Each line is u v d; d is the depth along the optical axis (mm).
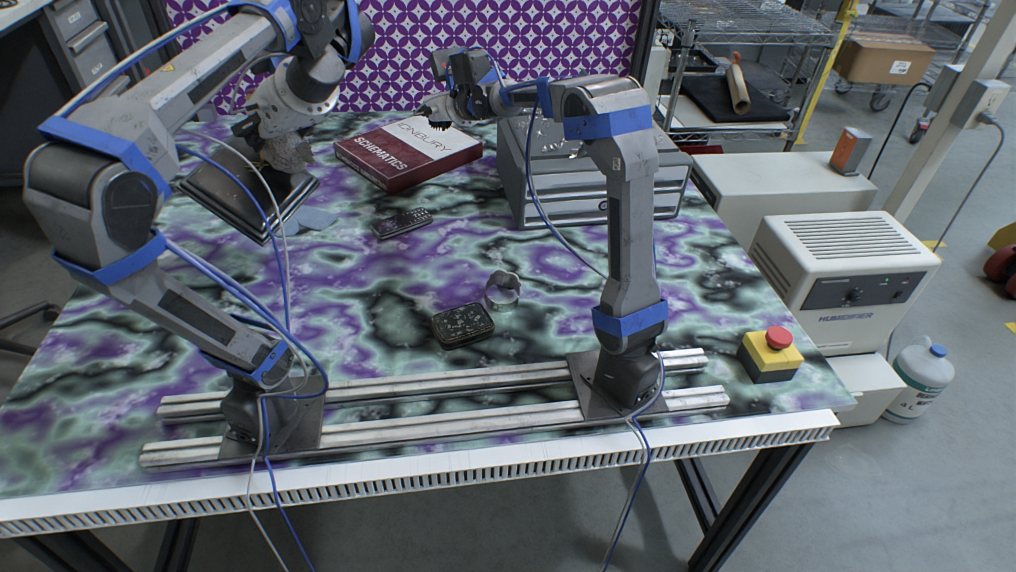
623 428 807
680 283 1061
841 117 3618
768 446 846
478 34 1472
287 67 642
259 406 661
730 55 3803
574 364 847
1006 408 1847
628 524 1490
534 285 1037
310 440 727
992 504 1578
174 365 855
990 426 1787
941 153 1564
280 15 528
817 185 1715
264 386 653
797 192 1681
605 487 1568
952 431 1766
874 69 3173
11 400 792
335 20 607
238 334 604
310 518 1461
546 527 1473
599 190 1146
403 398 816
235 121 1485
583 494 1549
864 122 3577
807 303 1510
